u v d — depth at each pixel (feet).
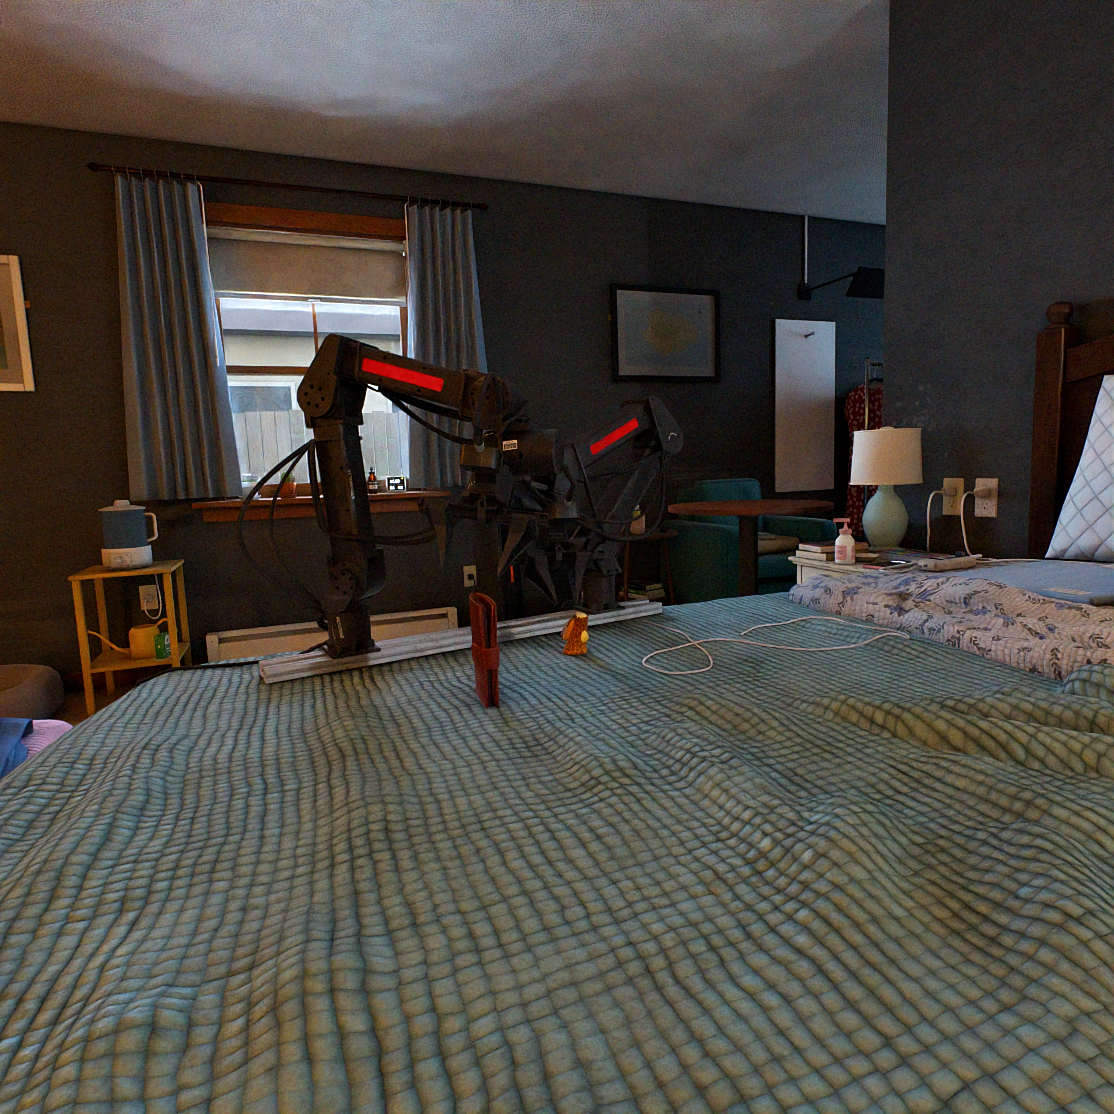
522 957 1.324
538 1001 1.211
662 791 1.966
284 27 7.603
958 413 6.887
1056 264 5.916
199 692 3.043
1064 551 5.198
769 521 13.257
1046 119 5.903
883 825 1.676
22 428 9.751
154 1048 1.132
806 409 14.546
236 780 2.158
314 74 8.517
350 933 1.400
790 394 14.362
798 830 1.674
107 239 9.898
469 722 2.572
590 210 12.465
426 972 1.297
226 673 3.331
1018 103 6.112
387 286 11.373
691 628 3.879
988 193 6.429
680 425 13.555
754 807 1.794
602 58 8.401
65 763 2.273
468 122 9.834
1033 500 5.991
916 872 1.551
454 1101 1.029
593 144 10.649
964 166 6.630
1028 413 6.236
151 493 9.993
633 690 2.844
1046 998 1.165
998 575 4.386
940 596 3.894
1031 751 2.065
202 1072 1.102
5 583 9.854
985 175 6.443
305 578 11.311
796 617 3.953
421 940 1.384
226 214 10.353
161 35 7.663
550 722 2.534
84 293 9.861
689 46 8.222
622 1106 1.005
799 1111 0.989
